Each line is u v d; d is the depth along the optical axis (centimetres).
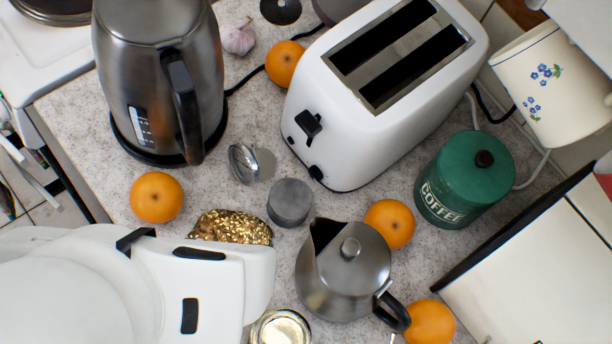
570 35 42.6
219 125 88.6
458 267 79.8
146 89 69.2
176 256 35.6
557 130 51.4
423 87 76.8
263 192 88.9
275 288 83.9
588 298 73.5
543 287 74.9
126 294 31.2
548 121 51.5
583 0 40.2
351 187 87.8
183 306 35.3
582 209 76.2
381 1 81.0
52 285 26.0
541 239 75.5
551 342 75.0
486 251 77.1
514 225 76.0
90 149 88.0
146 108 72.8
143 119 75.0
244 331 81.2
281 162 91.1
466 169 79.9
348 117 73.9
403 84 84.8
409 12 84.6
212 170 89.2
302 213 83.4
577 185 77.4
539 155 97.3
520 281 76.0
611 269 74.1
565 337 74.1
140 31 63.2
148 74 67.1
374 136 74.2
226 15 99.6
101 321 26.6
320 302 76.8
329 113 75.2
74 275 27.8
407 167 93.5
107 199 85.5
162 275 35.0
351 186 87.4
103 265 31.5
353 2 93.0
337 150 78.7
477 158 78.5
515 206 93.3
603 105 49.9
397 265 87.4
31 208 176.5
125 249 33.5
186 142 69.9
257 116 93.4
